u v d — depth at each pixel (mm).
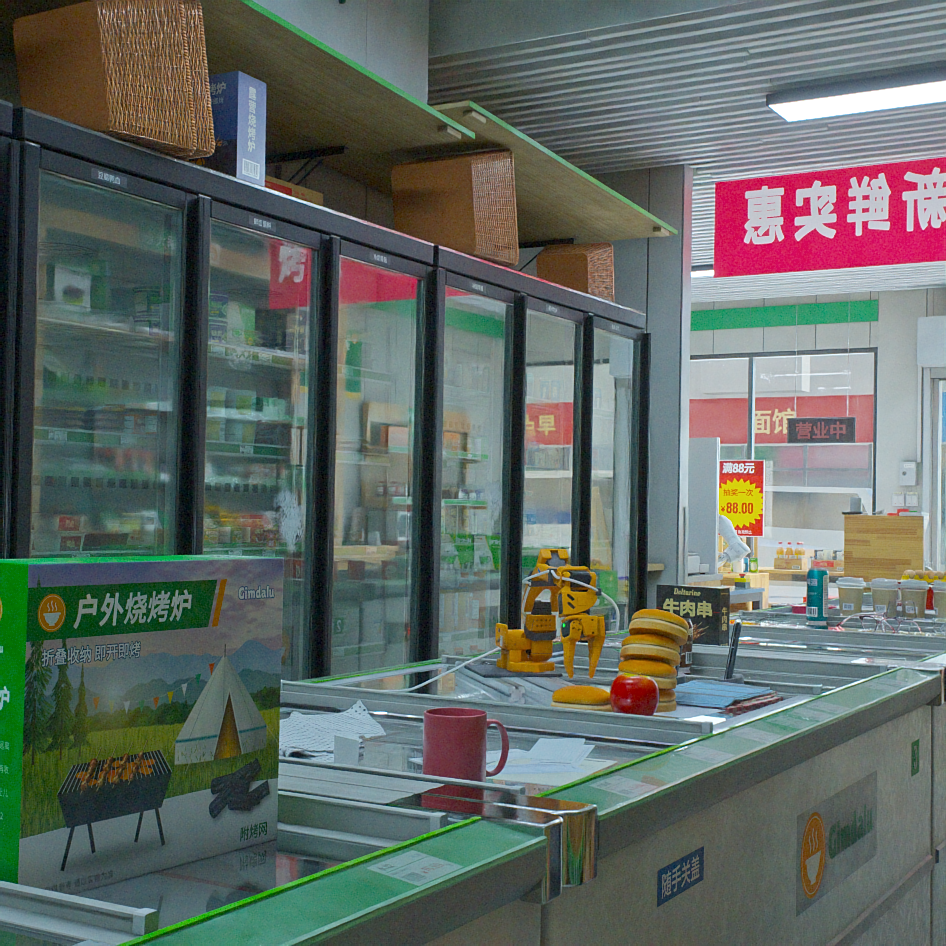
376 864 1295
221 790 1435
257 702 1478
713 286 10504
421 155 5372
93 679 1299
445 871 1301
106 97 3476
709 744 2014
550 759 2004
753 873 2084
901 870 2861
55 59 3547
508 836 1438
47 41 3553
